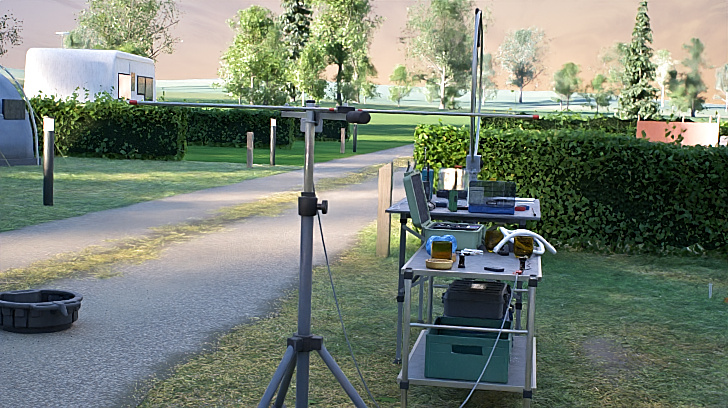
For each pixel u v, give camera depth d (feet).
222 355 16.305
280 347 16.970
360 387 14.732
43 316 17.334
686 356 17.288
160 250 27.762
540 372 15.849
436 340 12.654
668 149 28.948
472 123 19.942
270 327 18.552
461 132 29.883
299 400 9.563
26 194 43.672
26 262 24.669
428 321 15.552
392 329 18.473
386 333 18.335
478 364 12.593
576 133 29.454
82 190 46.396
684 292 23.866
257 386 14.592
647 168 29.169
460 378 12.643
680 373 16.125
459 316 14.120
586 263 28.258
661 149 29.312
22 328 17.380
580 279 25.320
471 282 14.978
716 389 15.325
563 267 26.882
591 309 21.248
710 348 18.091
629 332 19.254
